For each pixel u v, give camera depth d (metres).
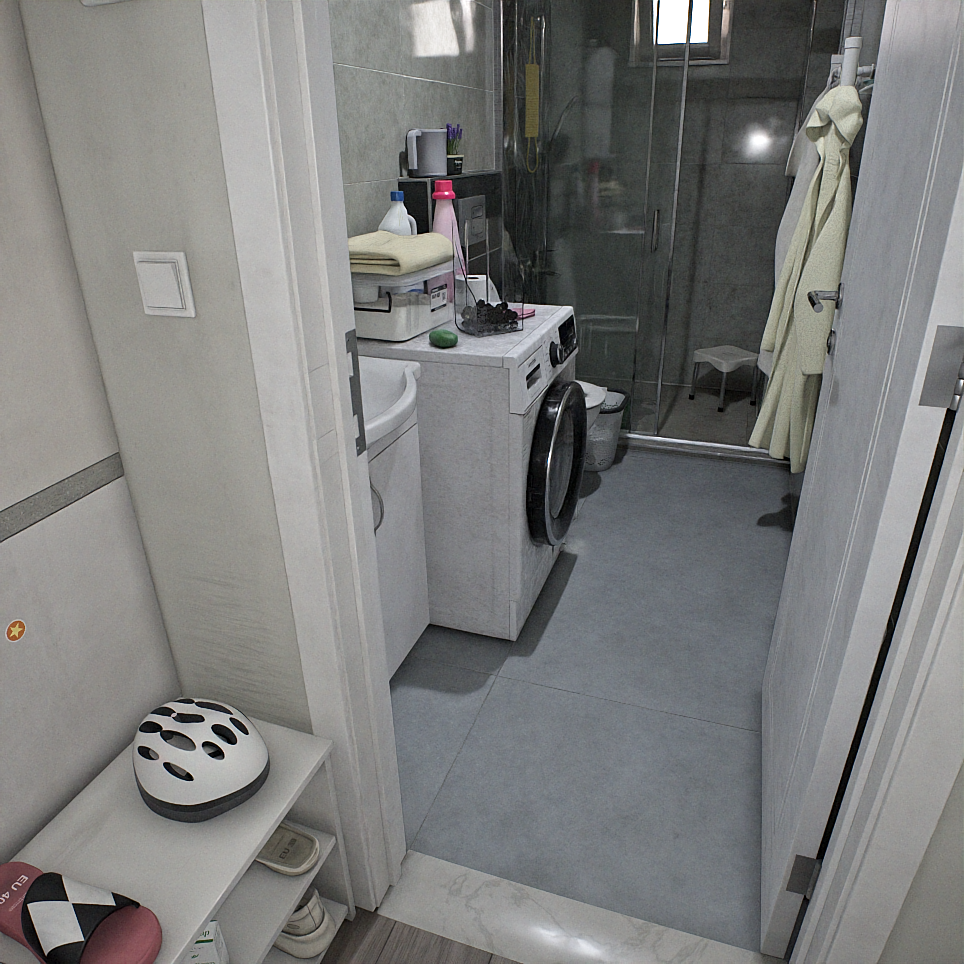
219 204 0.836
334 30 1.823
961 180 0.689
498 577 1.982
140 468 1.067
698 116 3.545
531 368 1.809
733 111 3.484
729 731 1.749
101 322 0.974
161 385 0.984
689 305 3.947
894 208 0.981
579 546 2.572
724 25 3.400
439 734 1.761
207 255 0.871
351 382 0.995
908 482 0.828
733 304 3.866
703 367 4.062
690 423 3.587
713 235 3.756
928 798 0.830
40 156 0.872
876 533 0.866
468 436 1.832
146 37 0.778
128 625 1.123
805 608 1.334
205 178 0.827
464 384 1.770
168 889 0.905
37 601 0.957
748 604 2.230
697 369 3.840
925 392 0.780
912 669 0.803
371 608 1.125
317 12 0.802
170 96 0.798
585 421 2.256
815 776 1.044
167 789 0.984
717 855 1.439
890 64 1.115
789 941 1.270
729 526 2.684
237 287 0.875
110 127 0.841
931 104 0.829
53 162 0.890
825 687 1.043
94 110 0.839
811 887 1.129
